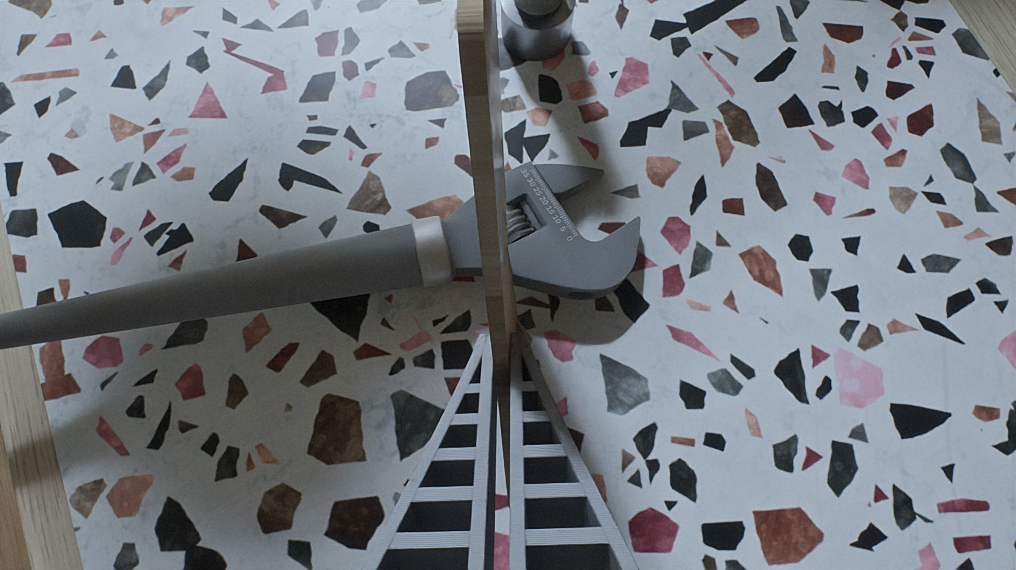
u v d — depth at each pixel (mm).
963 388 206
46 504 202
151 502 201
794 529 196
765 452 202
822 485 199
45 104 238
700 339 211
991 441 202
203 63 241
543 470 120
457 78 238
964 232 219
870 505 197
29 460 205
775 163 227
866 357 209
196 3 248
